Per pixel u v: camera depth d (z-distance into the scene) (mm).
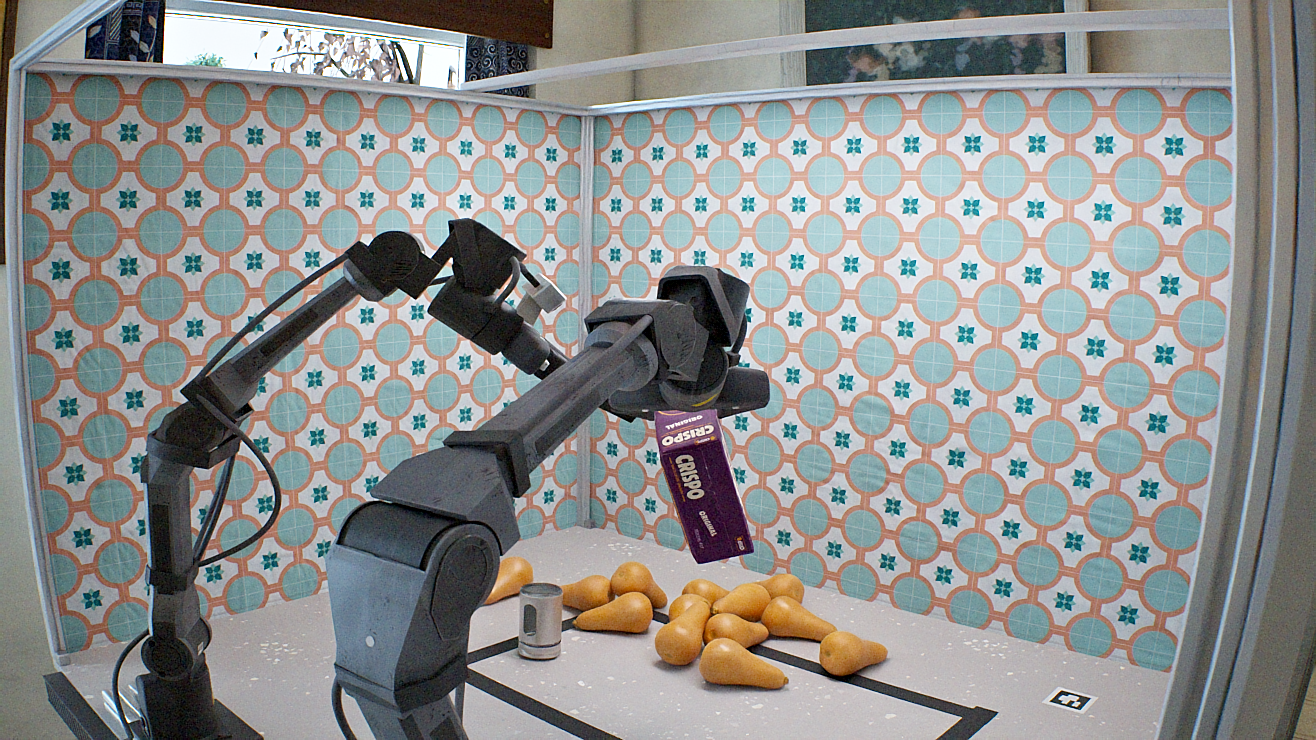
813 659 1382
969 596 1485
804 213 1615
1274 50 228
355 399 1614
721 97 1679
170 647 973
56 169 1187
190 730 1002
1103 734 1105
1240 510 256
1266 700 435
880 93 1481
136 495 1341
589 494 2036
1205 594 261
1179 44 1733
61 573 1259
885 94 1483
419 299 1684
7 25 1492
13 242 1141
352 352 1598
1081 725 1135
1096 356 1310
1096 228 1286
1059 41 1889
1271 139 237
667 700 1254
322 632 1437
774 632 1452
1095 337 1308
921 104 1444
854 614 1556
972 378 1448
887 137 1492
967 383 1454
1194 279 1198
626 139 1857
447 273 1721
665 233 1821
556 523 2003
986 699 1230
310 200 1499
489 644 1425
